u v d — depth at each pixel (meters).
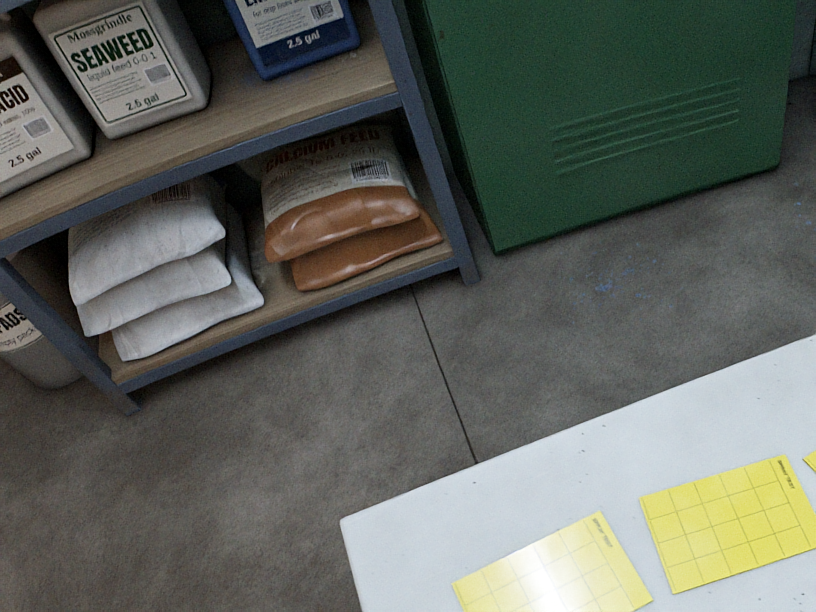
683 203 1.903
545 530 0.473
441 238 1.646
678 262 1.779
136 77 1.120
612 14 1.390
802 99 2.188
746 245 1.812
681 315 1.682
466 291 1.730
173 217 1.328
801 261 1.781
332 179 1.501
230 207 1.626
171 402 1.557
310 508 1.408
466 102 1.407
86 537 1.368
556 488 0.490
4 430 1.521
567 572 0.455
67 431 1.516
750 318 1.677
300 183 1.492
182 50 1.139
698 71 1.594
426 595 0.448
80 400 1.566
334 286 1.580
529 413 1.532
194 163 1.188
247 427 1.517
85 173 1.151
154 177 1.168
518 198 1.661
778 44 1.623
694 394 0.532
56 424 1.528
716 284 1.737
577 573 0.455
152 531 1.377
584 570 0.456
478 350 1.628
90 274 1.286
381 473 1.453
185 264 1.390
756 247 1.808
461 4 1.239
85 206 1.137
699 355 1.616
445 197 1.514
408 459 1.471
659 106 1.627
